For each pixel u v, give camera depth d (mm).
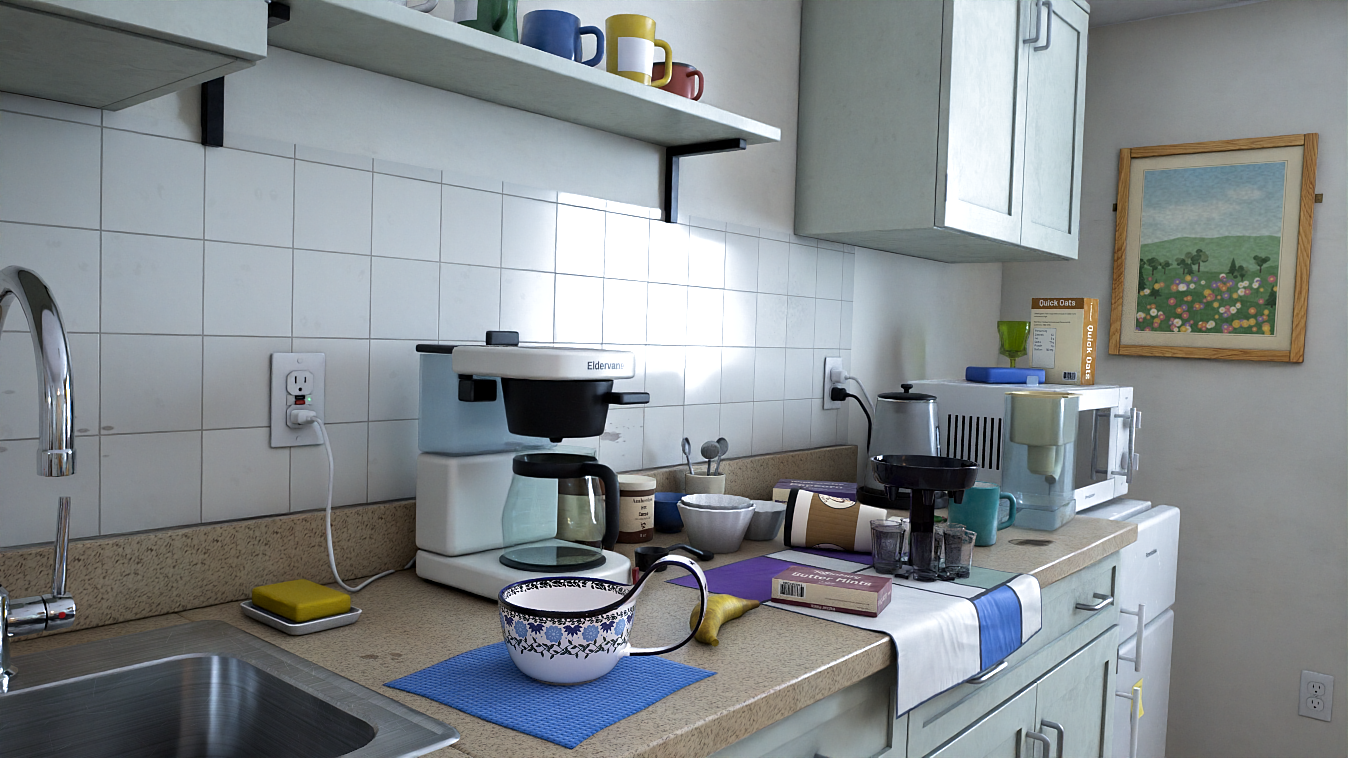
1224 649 2511
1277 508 2430
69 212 994
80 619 996
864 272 2255
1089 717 1762
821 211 1975
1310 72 2369
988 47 1932
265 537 1146
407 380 1318
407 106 1299
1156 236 2589
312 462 1218
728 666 958
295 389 1187
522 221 1457
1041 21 2142
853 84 1923
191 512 1106
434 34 1090
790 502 1483
